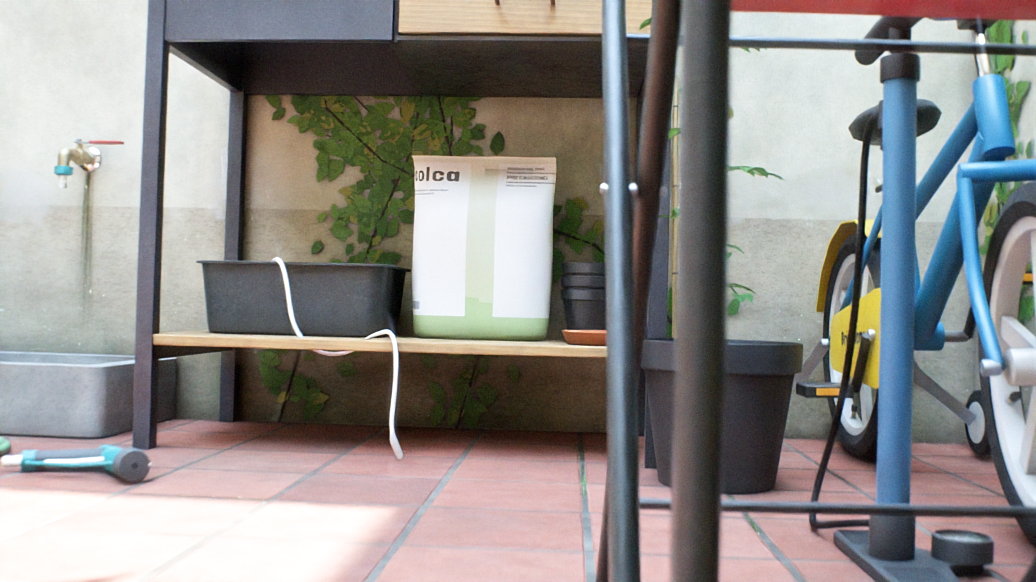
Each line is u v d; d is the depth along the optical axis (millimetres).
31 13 2087
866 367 1478
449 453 1658
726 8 339
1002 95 1170
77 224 2070
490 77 1838
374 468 1484
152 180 1608
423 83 1901
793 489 1388
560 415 1999
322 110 2037
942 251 1300
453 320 1737
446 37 1587
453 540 1036
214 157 2055
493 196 1757
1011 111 1793
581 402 1997
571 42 1583
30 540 976
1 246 2080
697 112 338
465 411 2005
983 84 1179
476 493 1305
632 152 2002
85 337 2064
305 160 2043
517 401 2005
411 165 2025
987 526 1158
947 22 1968
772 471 1366
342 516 1139
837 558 993
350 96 2034
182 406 2048
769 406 1336
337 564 927
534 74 1806
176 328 2052
